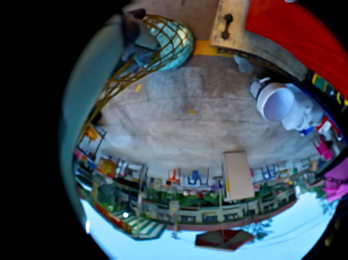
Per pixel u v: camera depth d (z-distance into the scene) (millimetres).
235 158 1629
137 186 1737
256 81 622
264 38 211
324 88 192
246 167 1517
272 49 248
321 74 131
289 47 145
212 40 248
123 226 758
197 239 1773
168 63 413
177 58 400
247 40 238
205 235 2172
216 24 182
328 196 162
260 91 558
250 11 77
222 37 236
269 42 222
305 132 1058
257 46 254
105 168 1522
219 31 211
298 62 255
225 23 176
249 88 741
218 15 141
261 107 574
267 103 763
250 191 1252
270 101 748
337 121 150
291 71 317
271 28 87
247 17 109
